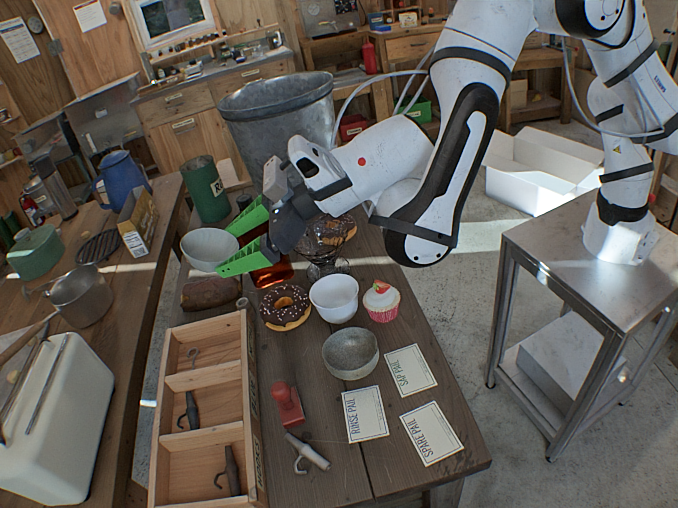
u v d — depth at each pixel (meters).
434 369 0.620
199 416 0.609
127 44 2.497
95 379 0.581
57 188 1.228
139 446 1.342
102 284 0.818
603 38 0.480
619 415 1.102
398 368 0.633
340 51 2.520
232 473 0.505
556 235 0.879
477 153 0.465
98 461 0.531
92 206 1.355
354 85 2.396
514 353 1.243
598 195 0.757
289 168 0.932
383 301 0.688
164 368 0.650
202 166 1.103
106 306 0.823
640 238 0.735
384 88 2.473
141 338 0.763
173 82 2.223
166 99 2.241
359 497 0.479
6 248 3.006
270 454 0.550
